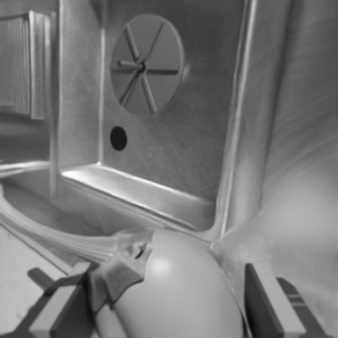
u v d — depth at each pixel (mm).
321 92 253
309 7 251
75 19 365
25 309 326
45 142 528
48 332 73
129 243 89
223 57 297
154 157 373
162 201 319
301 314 83
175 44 279
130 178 395
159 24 284
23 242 463
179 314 82
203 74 314
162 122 358
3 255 423
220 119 308
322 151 258
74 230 471
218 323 86
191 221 273
